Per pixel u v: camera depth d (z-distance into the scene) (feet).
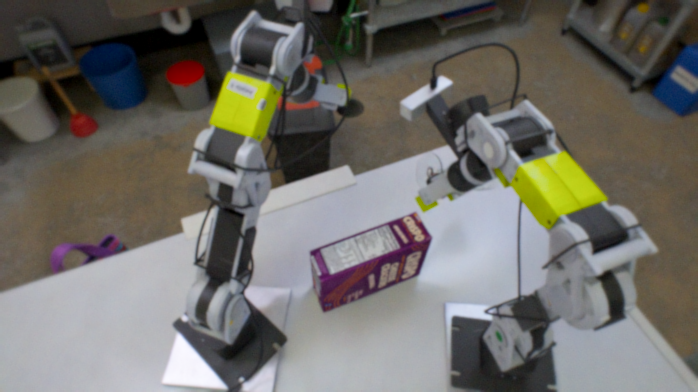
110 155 7.310
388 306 2.782
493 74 8.673
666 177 7.161
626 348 2.642
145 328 2.682
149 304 2.773
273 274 2.905
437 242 3.064
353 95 8.260
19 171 7.086
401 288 2.856
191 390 2.475
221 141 1.908
